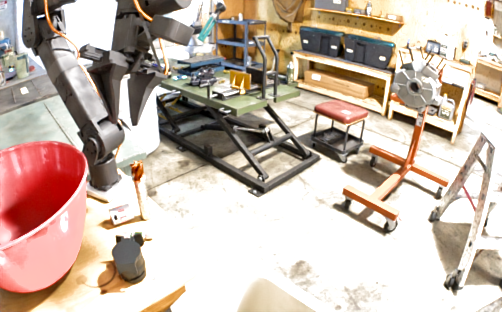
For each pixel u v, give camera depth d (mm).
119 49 376
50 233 295
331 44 3868
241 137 2939
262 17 4999
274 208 2015
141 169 484
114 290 383
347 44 3695
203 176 2329
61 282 376
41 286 323
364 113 2499
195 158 2565
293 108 3688
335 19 4083
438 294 1317
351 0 3785
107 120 543
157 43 7503
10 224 427
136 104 425
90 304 353
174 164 2470
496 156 1165
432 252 1604
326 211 1992
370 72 3558
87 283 385
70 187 463
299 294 443
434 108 3283
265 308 504
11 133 829
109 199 561
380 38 3712
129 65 403
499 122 3882
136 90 430
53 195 474
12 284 280
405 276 1463
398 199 2103
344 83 3940
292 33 4702
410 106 1792
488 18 4330
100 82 384
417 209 1990
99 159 542
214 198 2093
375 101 3807
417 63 1678
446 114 3015
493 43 4727
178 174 2341
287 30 4496
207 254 464
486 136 1269
